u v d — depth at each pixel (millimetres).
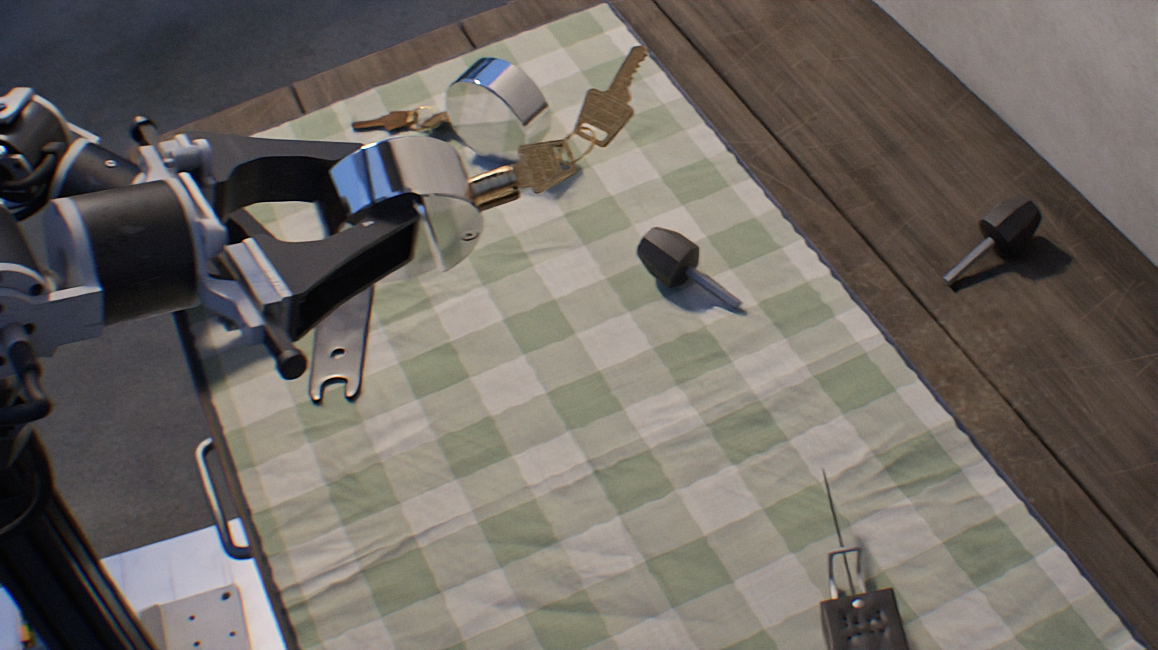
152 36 2892
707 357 959
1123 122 961
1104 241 1003
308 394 964
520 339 984
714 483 885
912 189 1059
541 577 844
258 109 1201
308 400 960
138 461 2072
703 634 807
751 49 1196
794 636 801
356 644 818
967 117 1111
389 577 851
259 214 1102
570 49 1217
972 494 860
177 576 1336
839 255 1018
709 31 1219
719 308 990
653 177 1092
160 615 1285
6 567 1047
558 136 1136
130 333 2270
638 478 892
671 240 992
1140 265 984
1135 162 965
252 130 1181
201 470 1106
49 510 1051
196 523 1981
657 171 1096
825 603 771
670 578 836
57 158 978
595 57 1206
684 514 870
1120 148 976
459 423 936
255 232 1015
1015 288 980
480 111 1088
